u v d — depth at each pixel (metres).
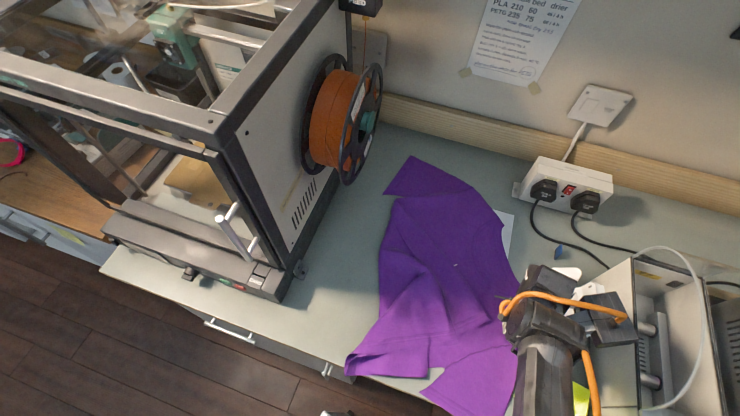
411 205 0.795
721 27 0.550
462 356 0.637
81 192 0.808
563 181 0.725
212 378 1.410
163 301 1.567
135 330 1.500
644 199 0.831
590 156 0.809
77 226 0.762
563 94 0.730
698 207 0.823
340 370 0.970
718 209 0.810
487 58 0.718
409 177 0.847
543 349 0.368
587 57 0.654
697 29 0.562
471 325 0.662
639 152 0.781
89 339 1.478
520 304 0.441
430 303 0.674
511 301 0.472
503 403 0.599
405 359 0.628
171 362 1.437
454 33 0.702
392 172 0.858
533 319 0.399
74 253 1.564
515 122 0.828
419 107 0.861
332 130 0.503
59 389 1.378
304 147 0.518
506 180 0.852
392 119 0.926
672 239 0.776
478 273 0.722
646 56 0.619
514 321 0.431
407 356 0.631
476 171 0.865
